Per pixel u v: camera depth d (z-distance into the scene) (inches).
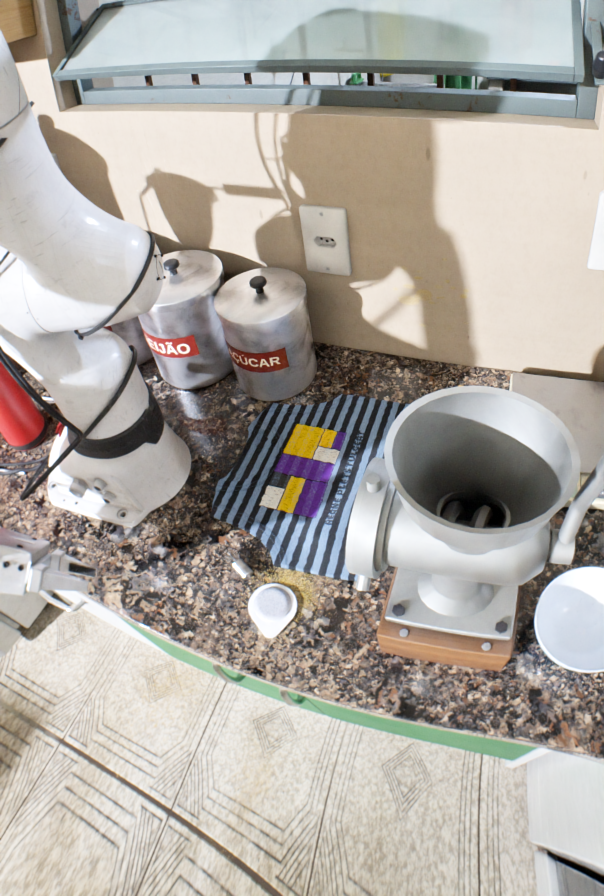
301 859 24.91
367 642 16.15
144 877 25.05
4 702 31.23
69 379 17.77
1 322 15.64
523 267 27.02
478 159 24.80
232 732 30.23
